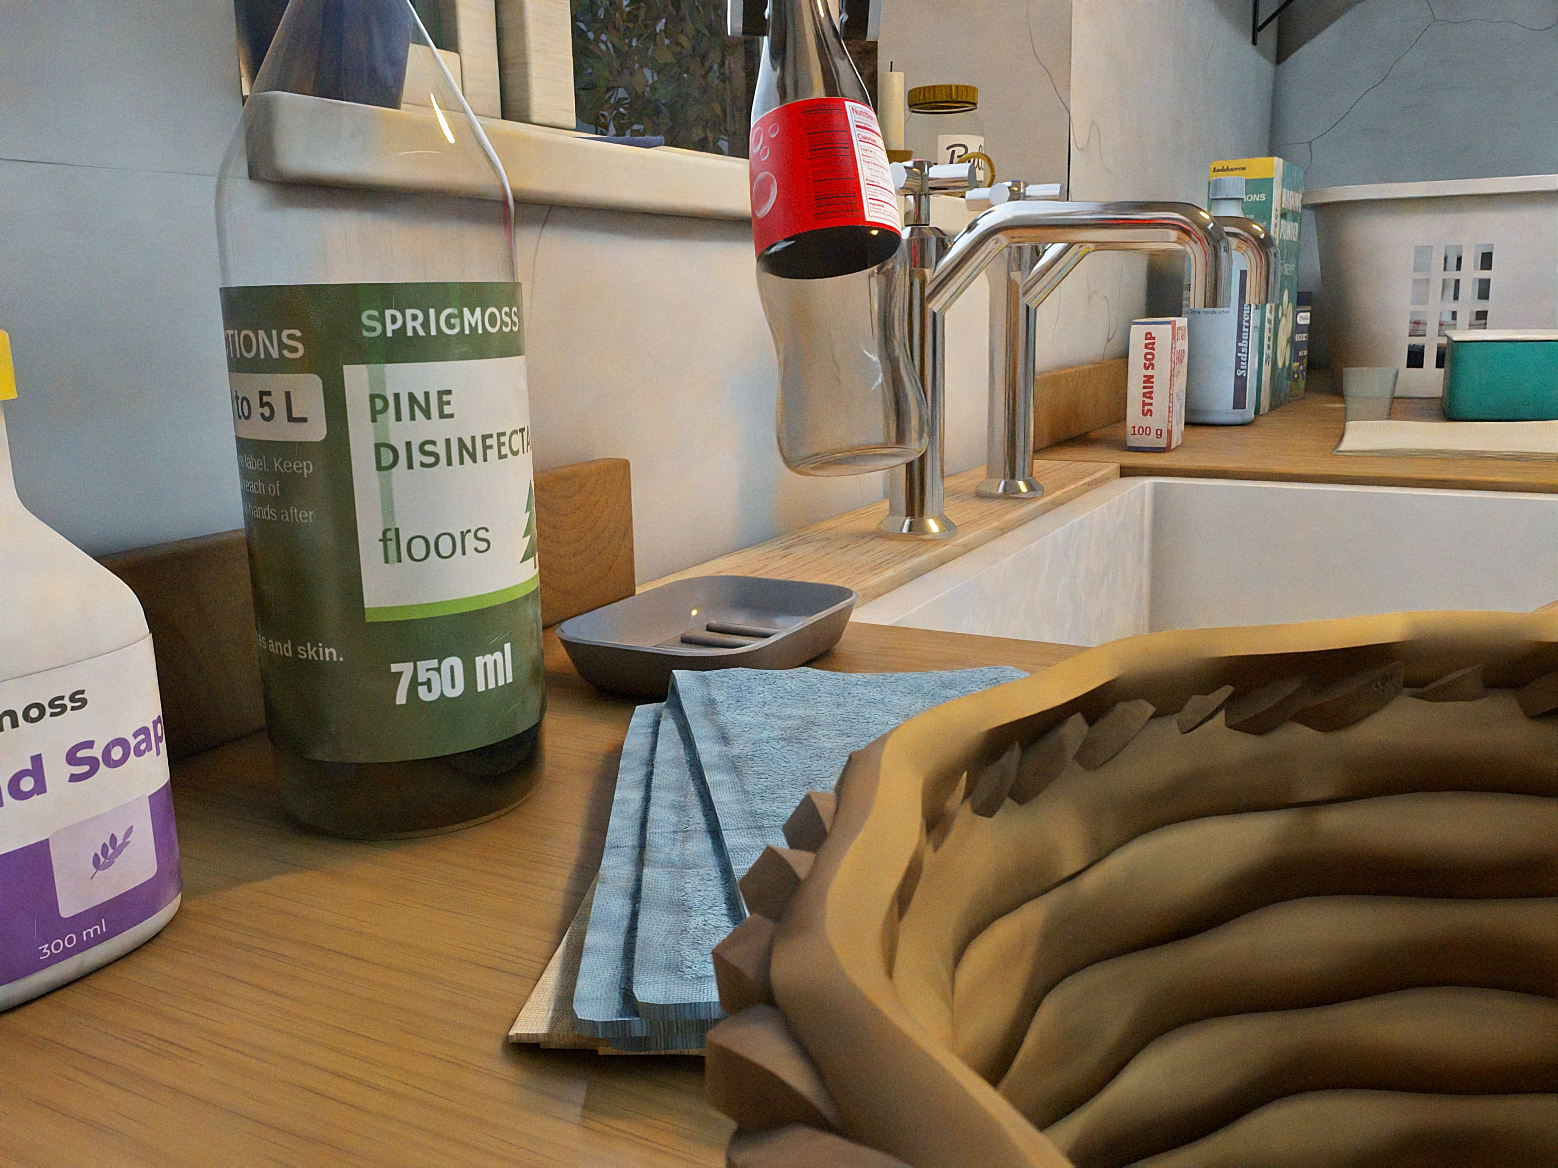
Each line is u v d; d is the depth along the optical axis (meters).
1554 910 0.172
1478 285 2.266
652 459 0.702
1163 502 1.099
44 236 0.398
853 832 0.109
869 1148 0.073
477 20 0.943
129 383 0.427
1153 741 0.163
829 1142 0.074
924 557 0.753
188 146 0.439
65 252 0.404
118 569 0.407
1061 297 1.322
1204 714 0.166
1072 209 0.724
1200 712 0.166
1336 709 0.173
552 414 0.625
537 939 0.307
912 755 0.129
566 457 0.636
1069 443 1.292
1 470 0.278
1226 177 1.388
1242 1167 0.173
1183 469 1.118
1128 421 1.212
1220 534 1.081
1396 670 0.173
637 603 0.552
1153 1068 0.164
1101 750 0.159
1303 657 0.169
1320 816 0.171
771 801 0.330
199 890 0.337
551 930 0.312
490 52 0.957
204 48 0.441
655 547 0.710
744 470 0.789
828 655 0.546
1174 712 0.165
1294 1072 0.175
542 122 0.978
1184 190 1.780
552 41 0.979
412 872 0.345
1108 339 1.500
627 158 0.636
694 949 0.264
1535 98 2.174
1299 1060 0.175
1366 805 0.172
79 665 0.283
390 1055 0.261
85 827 0.287
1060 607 0.900
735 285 0.765
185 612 0.430
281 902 0.329
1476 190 1.596
